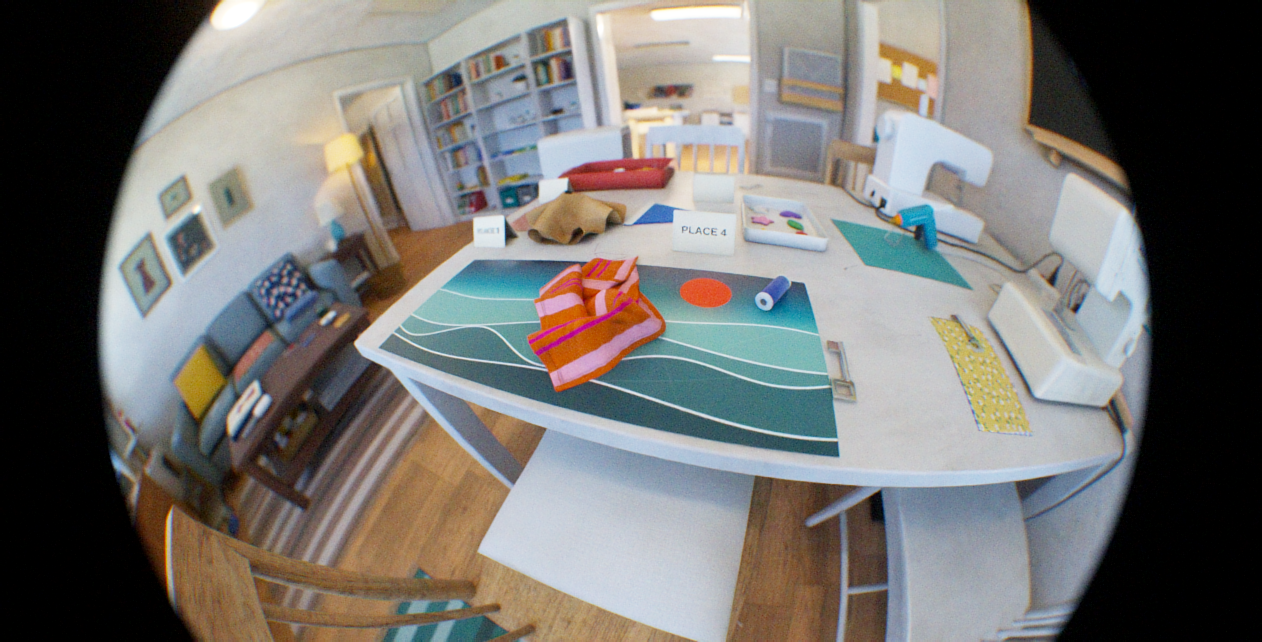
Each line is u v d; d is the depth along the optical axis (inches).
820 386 8.59
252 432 21.47
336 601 18.40
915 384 7.81
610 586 10.37
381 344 13.04
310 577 4.17
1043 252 9.94
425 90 87.56
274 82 27.35
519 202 120.75
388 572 24.19
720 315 11.81
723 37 146.69
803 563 23.56
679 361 10.20
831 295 12.18
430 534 29.31
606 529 11.84
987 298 10.56
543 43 69.87
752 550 13.44
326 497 30.95
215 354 30.96
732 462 7.68
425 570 25.43
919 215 13.58
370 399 48.12
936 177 29.85
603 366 10.12
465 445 21.94
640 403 9.08
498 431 41.77
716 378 9.46
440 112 102.06
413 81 82.61
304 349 36.18
